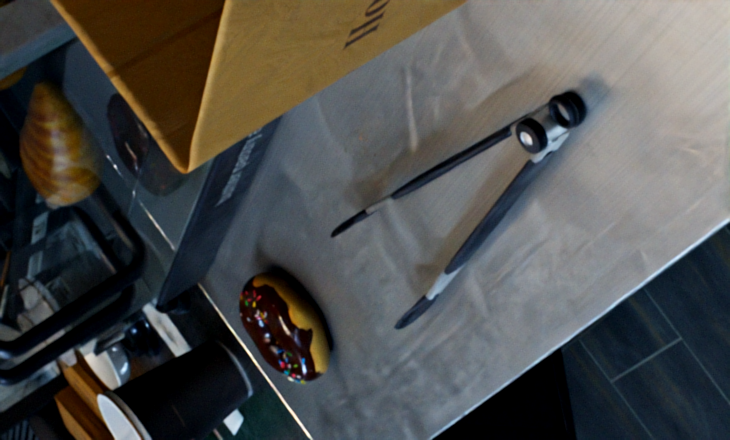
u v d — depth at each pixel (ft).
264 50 1.473
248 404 4.182
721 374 7.945
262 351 3.471
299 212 3.119
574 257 2.312
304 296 3.361
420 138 2.513
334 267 3.126
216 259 3.723
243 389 4.060
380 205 2.617
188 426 3.952
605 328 8.704
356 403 3.463
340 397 3.529
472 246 2.419
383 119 2.585
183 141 1.660
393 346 3.097
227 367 4.031
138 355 4.668
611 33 1.928
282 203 3.169
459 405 2.984
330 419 3.676
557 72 2.078
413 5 1.675
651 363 8.487
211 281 3.851
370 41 1.678
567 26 1.999
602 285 2.288
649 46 1.877
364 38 1.657
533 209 2.336
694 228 2.010
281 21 1.437
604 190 2.142
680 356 8.191
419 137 2.514
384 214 2.789
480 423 4.026
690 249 2.047
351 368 3.365
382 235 2.846
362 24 1.609
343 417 3.589
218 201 3.186
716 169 1.900
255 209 3.317
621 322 8.518
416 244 2.747
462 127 2.378
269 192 3.195
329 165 2.870
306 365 3.328
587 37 1.975
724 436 8.253
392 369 3.170
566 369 9.374
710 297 7.647
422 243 2.724
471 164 2.419
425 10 1.717
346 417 3.572
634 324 8.413
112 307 2.847
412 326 2.962
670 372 8.368
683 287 7.805
